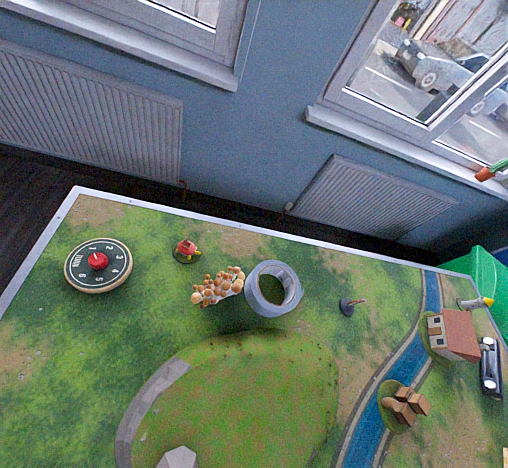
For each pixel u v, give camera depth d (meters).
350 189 1.388
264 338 0.382
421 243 2.013
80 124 1.084
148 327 0.353
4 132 1.135
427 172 1.303
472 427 0.450
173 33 0.826
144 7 0.766
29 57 0.843
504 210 1.564
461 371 0.516
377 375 0.440
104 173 1.422
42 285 0.334
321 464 0.334
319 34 0.786
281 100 0.991
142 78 0.936
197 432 0.275
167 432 0.265
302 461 0.294
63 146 1.195
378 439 0.379
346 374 0.421
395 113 1.059
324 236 1.881
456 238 1.914
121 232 0.417
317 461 0.335
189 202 1.596
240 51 0.841
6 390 0.267
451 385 0.486
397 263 0.640
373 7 0.754
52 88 0.941
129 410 0.292
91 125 1.080
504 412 0.496
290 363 0.356
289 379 0.342
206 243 0.466
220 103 1.014
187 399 0.288
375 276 0.582
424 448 0.397
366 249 1.977
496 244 1.721
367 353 0.458
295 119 1.064
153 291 0.383
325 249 0.572
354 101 1.009
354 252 0.601
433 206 1.488
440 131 1.111
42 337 0.304
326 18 0.748
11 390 0.268
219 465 0.265
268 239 0.526
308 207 1.558
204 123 1.103
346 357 0.438
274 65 0.876
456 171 1.225
